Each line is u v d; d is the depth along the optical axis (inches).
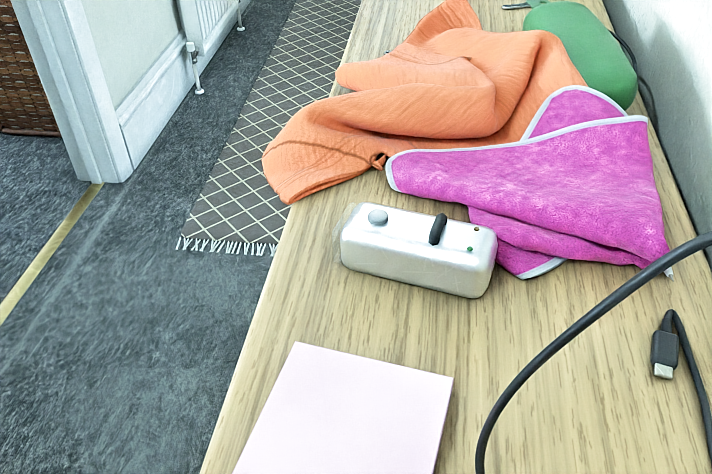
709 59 16.72
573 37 18.84
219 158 76.90
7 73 76.03
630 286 7.11
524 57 17.75
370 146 16.41
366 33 22.95
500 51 18.85
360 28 23.29
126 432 49.04
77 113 67.53
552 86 17.04
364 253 13.03
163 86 81.63
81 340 56.02
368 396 10.84
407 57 20.51
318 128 16.44
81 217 69.00
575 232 13.52
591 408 11.05
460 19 21.58
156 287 60.80
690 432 10.67
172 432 48.98
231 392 11.43
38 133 80.94
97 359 54.41
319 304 13.00
